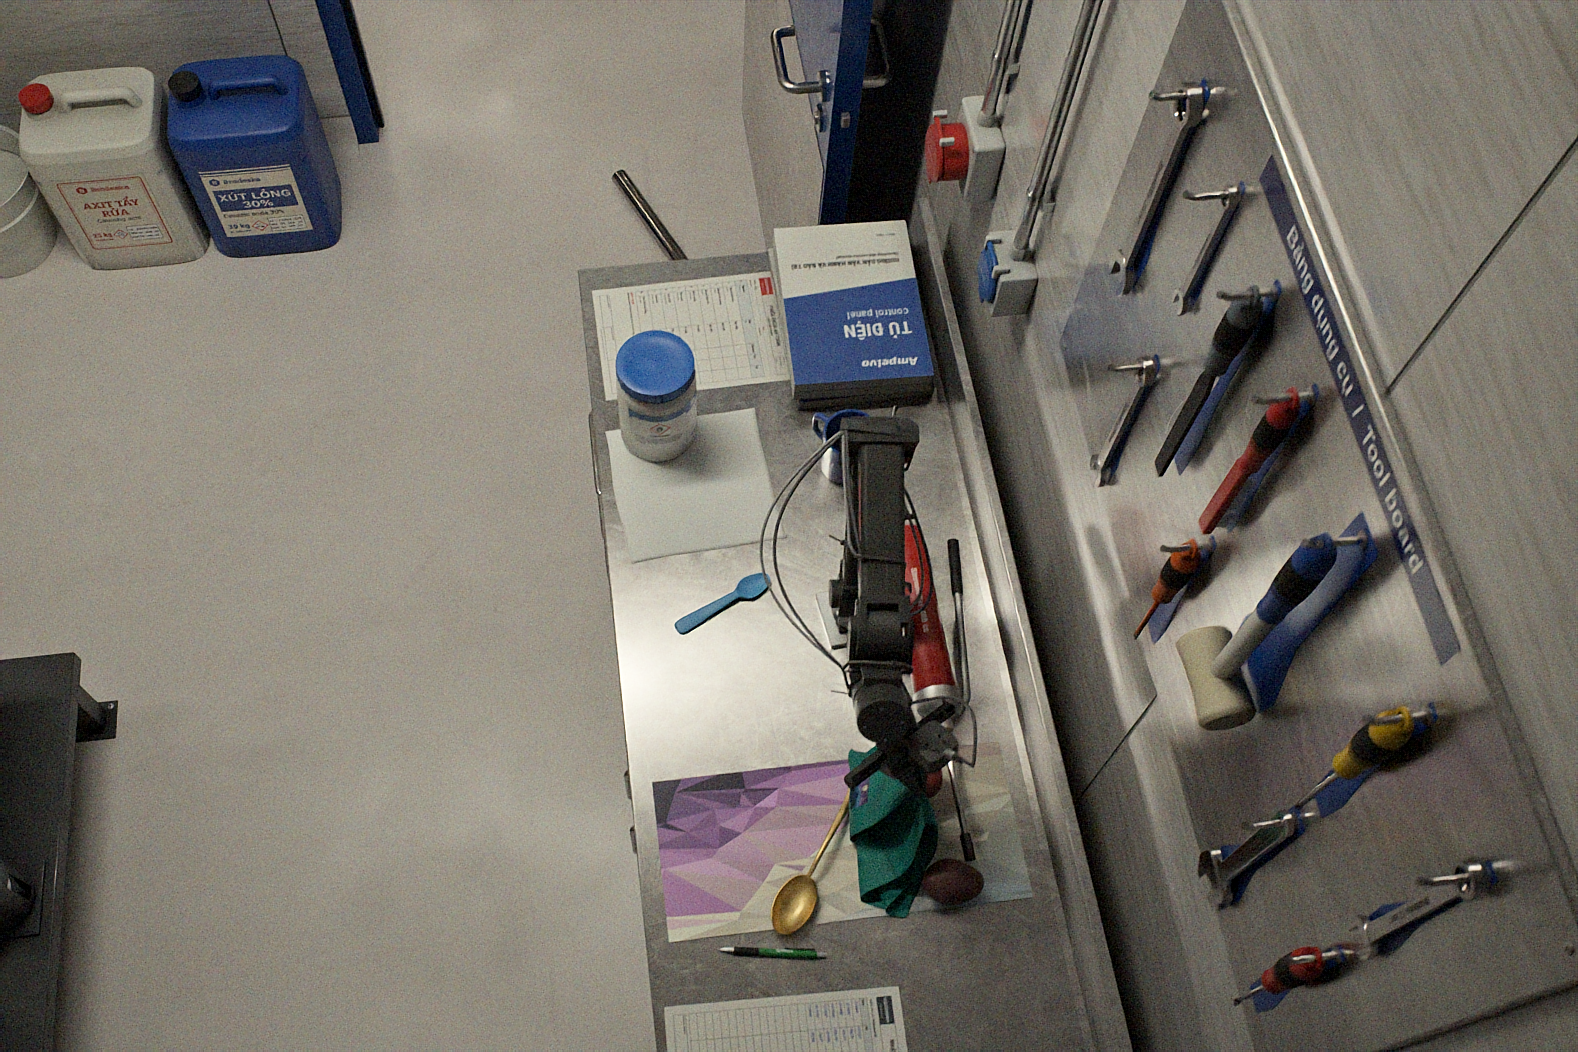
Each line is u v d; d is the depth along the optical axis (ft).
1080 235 5.880
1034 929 6.376
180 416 10.958
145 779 9.692
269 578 10.361
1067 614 6.607
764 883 6.451
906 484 7.370
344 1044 8.948
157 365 11.161
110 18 10.730
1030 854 6.524
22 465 10.758
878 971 6.290
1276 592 4.015
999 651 6.957
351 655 10.101
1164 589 5.011
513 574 10.389
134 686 9.987
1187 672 4.635
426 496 10.667
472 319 11.374
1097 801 6.461
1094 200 5.673
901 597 5.728
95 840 9.505
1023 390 6.923
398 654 10.107
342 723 9.878
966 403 7.210
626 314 7.823
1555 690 3.142
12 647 10.109
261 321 11.351
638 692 6.857
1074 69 5.517
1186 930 5.528
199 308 11.401
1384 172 3.595
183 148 10.517
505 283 11.531
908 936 6.358
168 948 9.199
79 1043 8.939
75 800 9.624
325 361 11.189
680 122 12.293
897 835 6.424
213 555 10.439
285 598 10.292
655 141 12.198
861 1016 6.204
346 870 9.430
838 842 6.536
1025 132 6.459
